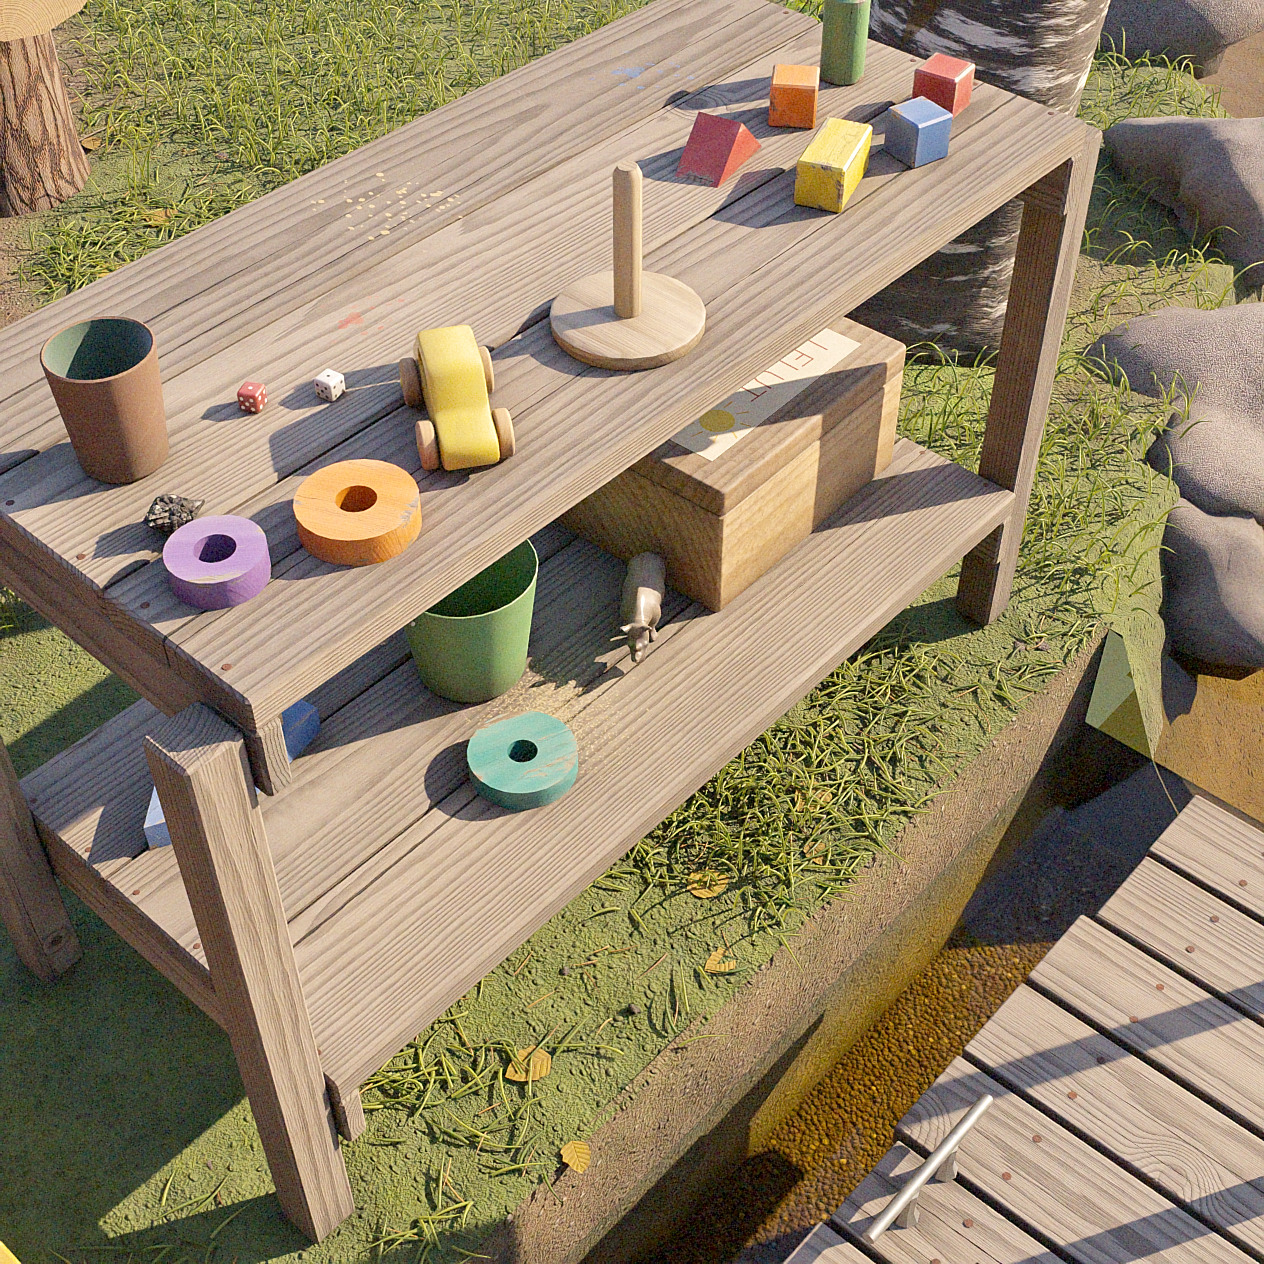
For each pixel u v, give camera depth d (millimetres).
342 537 1114
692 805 1806
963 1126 1491
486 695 1622
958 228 1450
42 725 1888
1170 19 3086
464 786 1559
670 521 1681
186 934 1445
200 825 1077
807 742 1870
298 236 1409
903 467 1876
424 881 1484
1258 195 2597
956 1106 1560
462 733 1604
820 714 1902
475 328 1316
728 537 1656
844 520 1815
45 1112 1555
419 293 1350
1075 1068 1587
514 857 1502
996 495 1843
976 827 1976
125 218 2617
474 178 1472
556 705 1632
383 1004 1397
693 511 1650
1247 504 2231
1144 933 1693
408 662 1669
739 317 1326
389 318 1326
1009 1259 1457
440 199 1448
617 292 1287
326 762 1579
